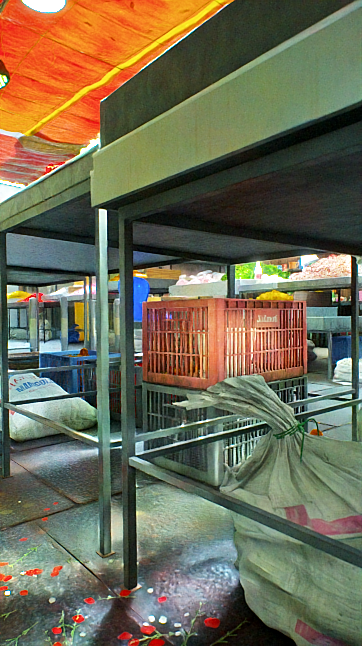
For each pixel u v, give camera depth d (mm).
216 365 1369
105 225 984
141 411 2119
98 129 5024
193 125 632
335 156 524
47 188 1171
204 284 5467
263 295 4327
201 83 636
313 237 1224
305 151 539
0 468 1569
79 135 5176
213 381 1376
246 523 749
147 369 1595
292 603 692
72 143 5383
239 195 788
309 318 3771
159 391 1548
